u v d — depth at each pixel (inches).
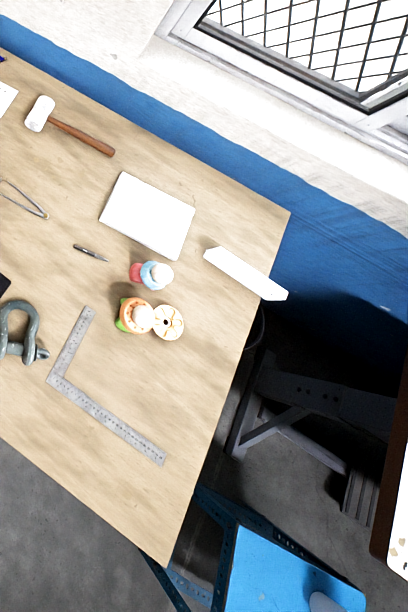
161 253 36.87
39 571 51.76
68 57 43.47
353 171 33.79
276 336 64.81
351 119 34.06
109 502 29.49
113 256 36.94
